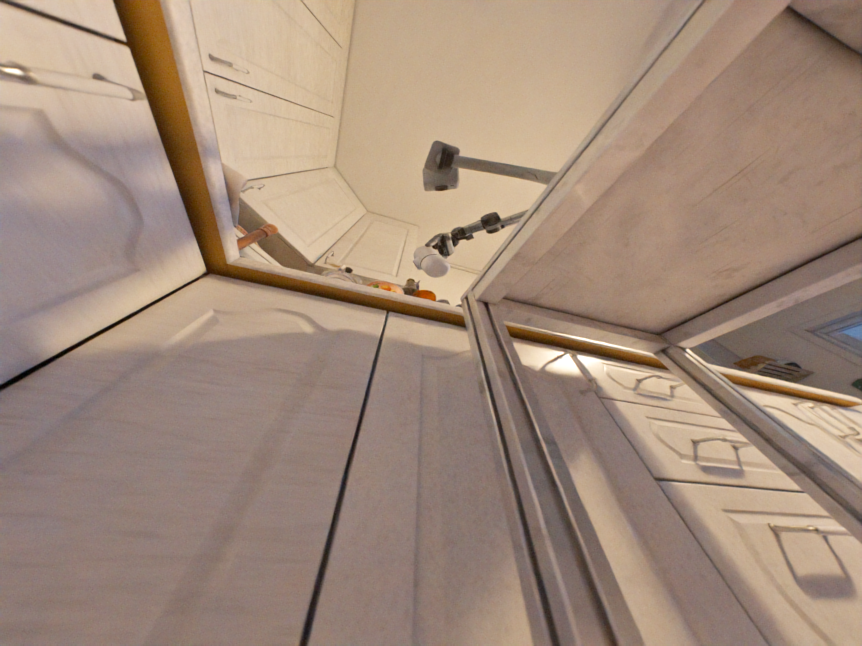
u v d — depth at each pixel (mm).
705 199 277
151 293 302
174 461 193
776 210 284
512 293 401
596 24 1089
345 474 234
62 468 173
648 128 203
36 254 191
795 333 2174
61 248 204
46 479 167
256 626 144
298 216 974
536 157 1496
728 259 338
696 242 319
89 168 205
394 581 175
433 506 221
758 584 246
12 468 169
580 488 274
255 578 159
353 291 426
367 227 1485
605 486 285
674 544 254
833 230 301
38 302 206
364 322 399
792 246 320
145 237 269
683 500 301
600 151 219
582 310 429
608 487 286
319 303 405
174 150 266
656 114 196
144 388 229
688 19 179
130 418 207
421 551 195
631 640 117
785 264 342
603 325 435
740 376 624
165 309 307
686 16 179
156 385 234
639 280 372
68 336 233
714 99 212
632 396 450
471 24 1100
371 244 1273
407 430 270
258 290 387
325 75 1027
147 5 189
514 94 1277
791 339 2189
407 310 461
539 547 144
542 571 137
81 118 187
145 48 207
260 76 690
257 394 255
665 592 219
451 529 210
